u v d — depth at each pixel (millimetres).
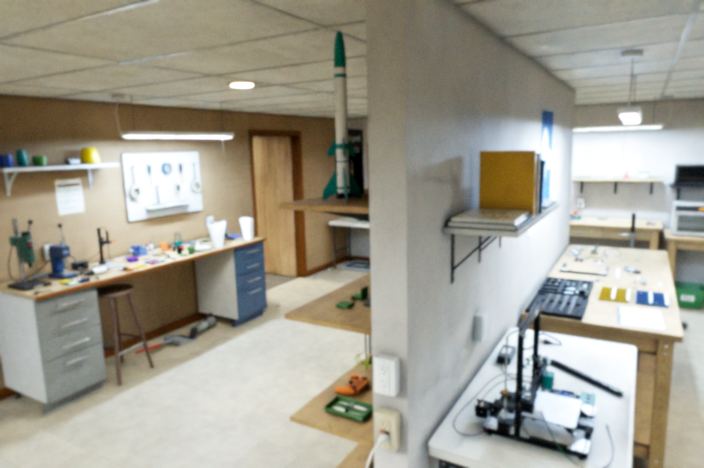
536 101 2952
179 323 5241
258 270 5373
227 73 2964
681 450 2969
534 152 1769
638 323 2632
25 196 3859
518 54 2474
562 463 1504
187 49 2245
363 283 2153
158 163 4871
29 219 3895
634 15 1839
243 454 3039
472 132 1897
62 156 4085
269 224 7313
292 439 3183
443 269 1709
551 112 3437
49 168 3769
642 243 6026
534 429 1687
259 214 7389
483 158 1864
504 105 2296
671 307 2878
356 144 1912
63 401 3666
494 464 1508
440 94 1580
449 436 1659
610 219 6046
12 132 3751
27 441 3236
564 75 3438
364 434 1718
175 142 5060
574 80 3730
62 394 3591
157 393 3837
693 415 3342
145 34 1941
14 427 3407
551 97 3402
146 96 4036
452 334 1841
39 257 3978
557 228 4058
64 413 3575
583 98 5275
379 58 1375
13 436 3298
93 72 2809
